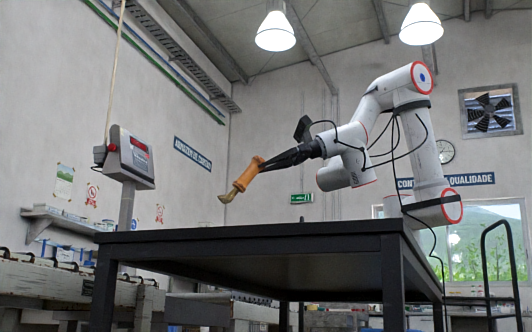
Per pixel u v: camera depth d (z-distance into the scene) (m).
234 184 1.492
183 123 7.053
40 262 1.477
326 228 1.198
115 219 5.497
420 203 1.703
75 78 5.080
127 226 2.840
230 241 1.283
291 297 2.675
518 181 6.793
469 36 7.596
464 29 7.653
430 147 1.715
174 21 7.117
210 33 7.413
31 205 4.431
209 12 7.027
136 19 6.171
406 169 7.329
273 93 8.412
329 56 8.272
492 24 7.534
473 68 7.434
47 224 4.332
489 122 7.326
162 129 6.530
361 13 7.429
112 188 5.490
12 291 1.340
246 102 8.532
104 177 5.380
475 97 7.469
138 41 6.175
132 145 2.941
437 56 7.668
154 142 6.332
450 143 7.180
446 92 7.463
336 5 7.199
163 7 6.827
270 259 1.598
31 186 4.448
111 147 2.794
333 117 7.936
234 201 8.077
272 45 5.497
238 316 2.759
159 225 6.292
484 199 6.902
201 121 7.565
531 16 7.378
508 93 7.322
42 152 4.597
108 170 2.795
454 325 6.547
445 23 7.780
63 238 4.757
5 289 1.320
